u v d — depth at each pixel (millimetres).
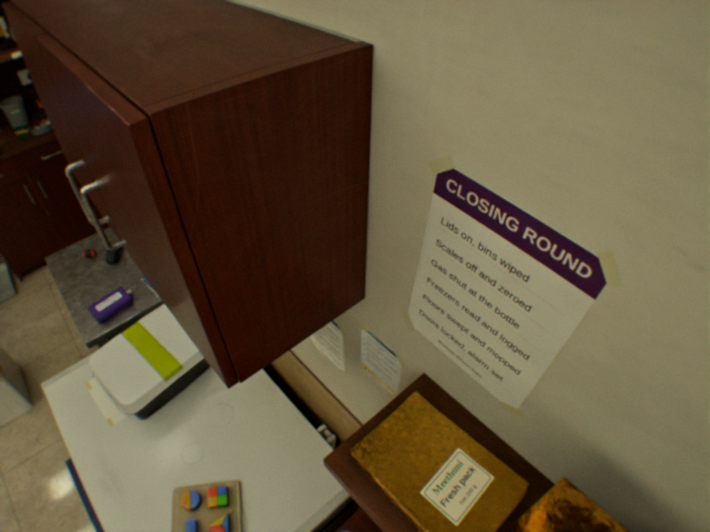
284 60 418
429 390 700
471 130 420
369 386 939
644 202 323
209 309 509
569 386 482
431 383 710
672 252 323
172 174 380
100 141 473
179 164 379
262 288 552
